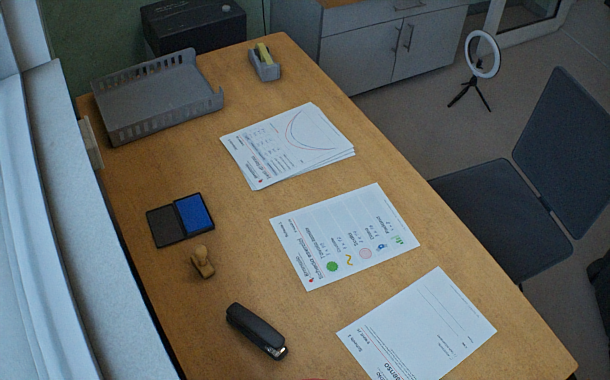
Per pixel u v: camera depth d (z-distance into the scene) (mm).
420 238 1195
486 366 985
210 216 1184
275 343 946
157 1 2133
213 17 1994
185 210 1192
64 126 768
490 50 3028
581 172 1460
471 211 1621
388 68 2557
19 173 660
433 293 1099
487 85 2835
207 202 1230
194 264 1105
